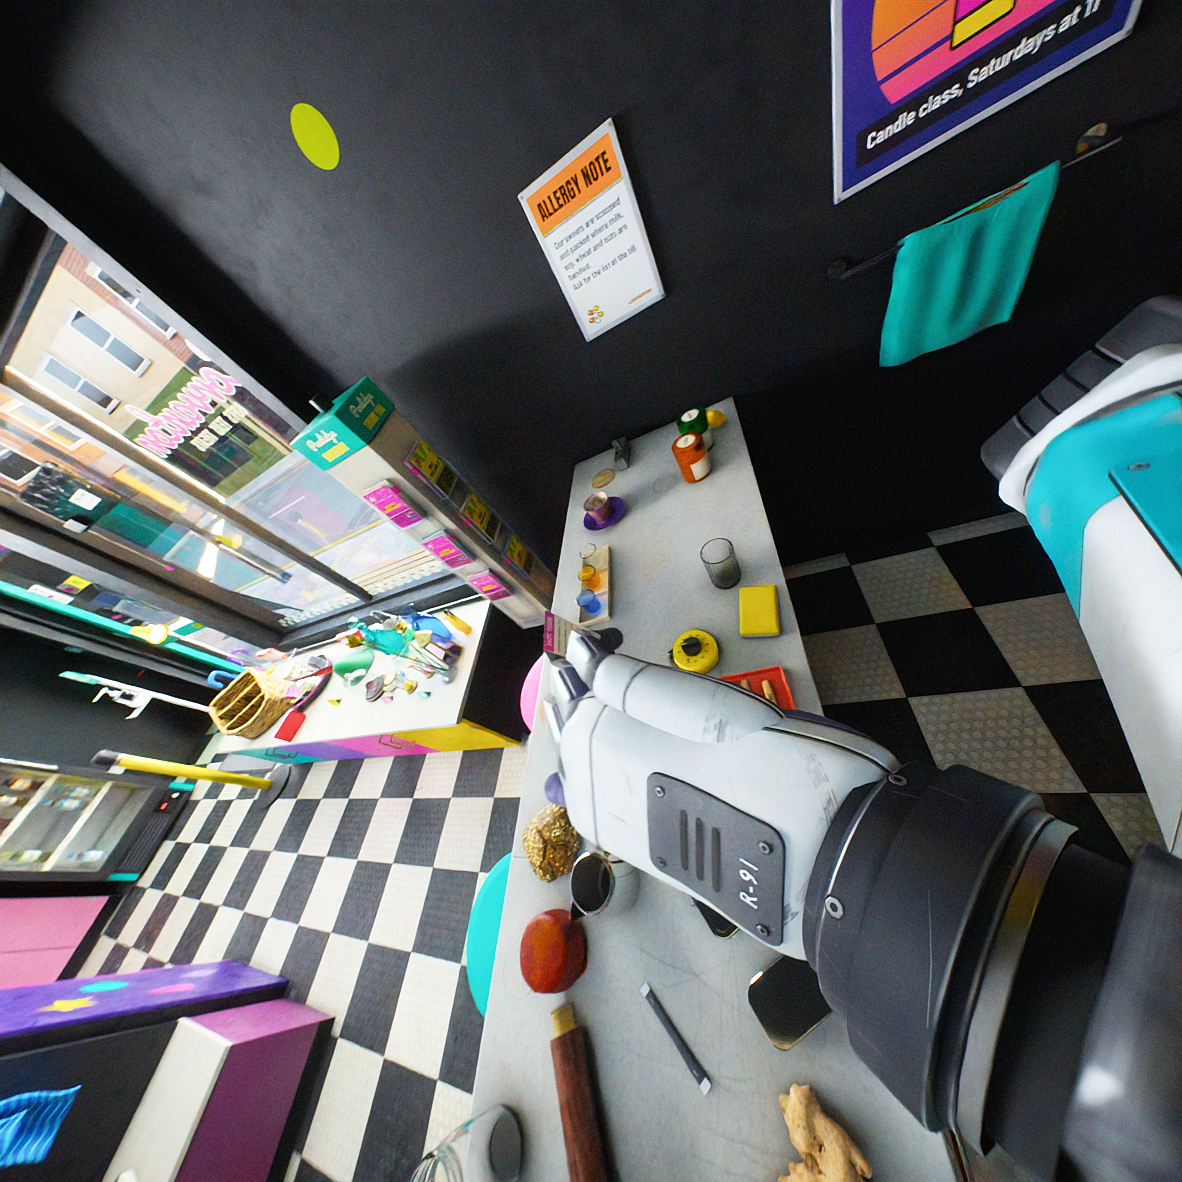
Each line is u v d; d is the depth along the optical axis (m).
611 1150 0.451
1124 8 0.620
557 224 0.873
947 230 0.800
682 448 0.968
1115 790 0.986
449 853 1.808
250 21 0.688
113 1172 1.278
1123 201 0.801
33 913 2.577
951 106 0.708
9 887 2.805
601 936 0.572
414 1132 1.289
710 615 0.786
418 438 1.214
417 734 1.814
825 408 1.190
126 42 0.715
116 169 0.854
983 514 1.477
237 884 2.403
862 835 0.077
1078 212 0.817
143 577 2.349
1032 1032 0.055
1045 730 1.104
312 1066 1.534
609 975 0.542
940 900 0.063
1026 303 0.949
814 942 0.081
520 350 1.108
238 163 0.834
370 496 1.153
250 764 3.125
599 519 1.109
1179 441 0.120
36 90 0.768
